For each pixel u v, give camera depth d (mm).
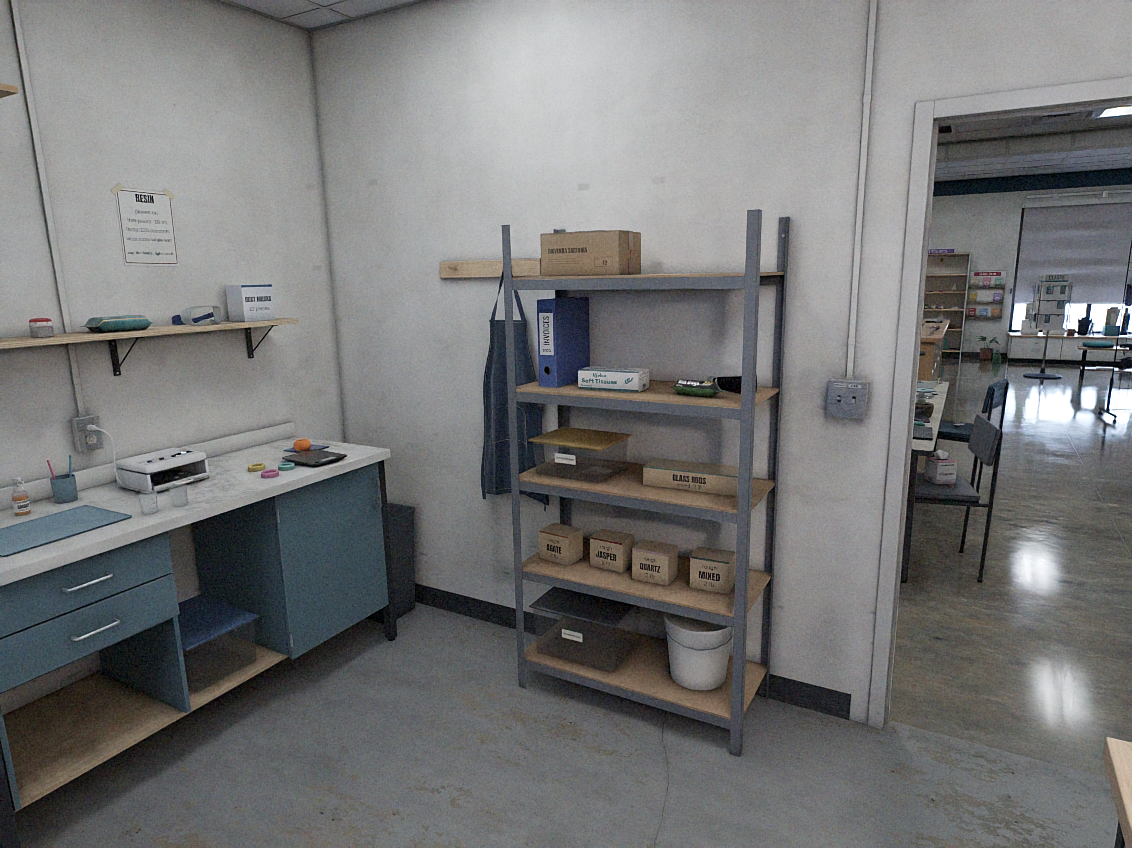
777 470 2547
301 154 3278
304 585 2762
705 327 2600
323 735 2583
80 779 2381
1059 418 7565
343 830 2138
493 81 2838
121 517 2240
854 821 2131
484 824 2150
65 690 2547
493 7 2776
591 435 2723
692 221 2549
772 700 2736
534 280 2461
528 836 2100
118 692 2527
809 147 2312
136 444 2735
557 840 2083
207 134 2876
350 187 3317
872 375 2349
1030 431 7009
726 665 2594
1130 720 2573
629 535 2721
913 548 4176
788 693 2710
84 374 2552
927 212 2214
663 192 2581
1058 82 1968
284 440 3273
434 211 3104
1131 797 990
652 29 2489
